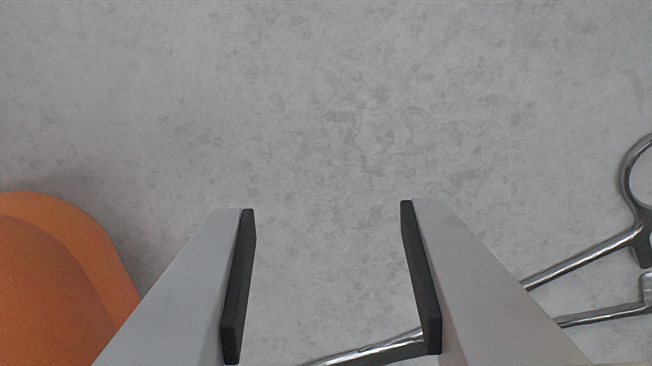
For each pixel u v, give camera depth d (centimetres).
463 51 20.5
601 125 21.5
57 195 22.3
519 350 7.7
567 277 23.6
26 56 20.5
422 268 10.1
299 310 24.1
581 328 24.4
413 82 20.9
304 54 20.6
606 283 23.7
